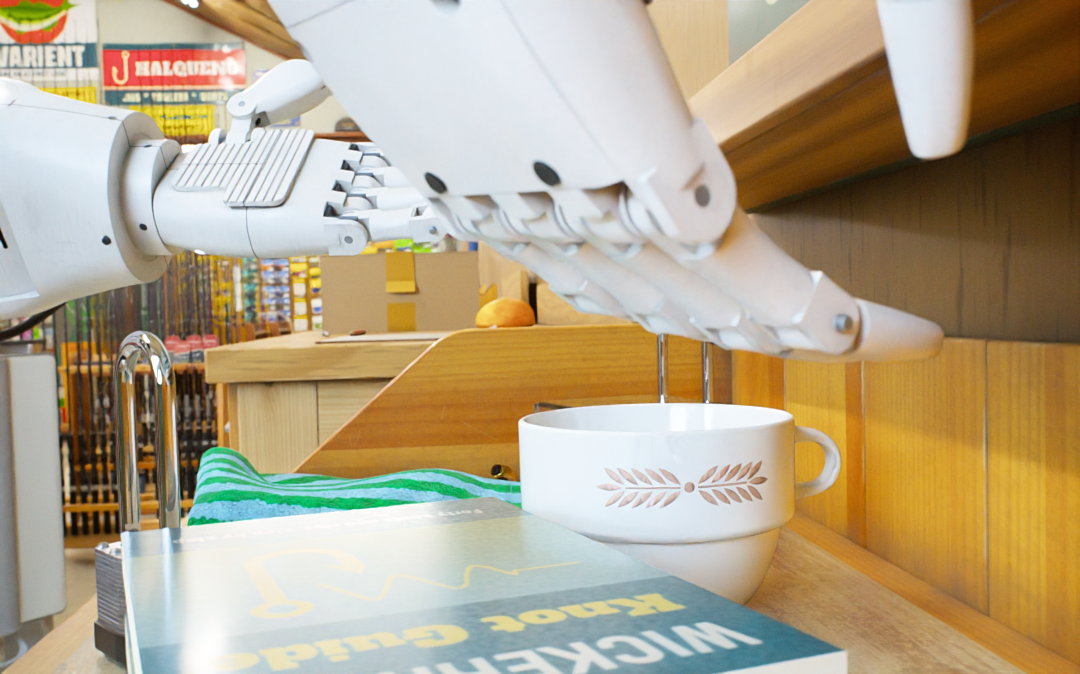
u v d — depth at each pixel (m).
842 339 0.207
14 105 0.480
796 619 0.442
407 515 0.391
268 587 0.293
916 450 0.515
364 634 0.248
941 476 0.490
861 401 0.579
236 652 0.237
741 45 0.764
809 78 0.341
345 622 0.258
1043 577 0.410
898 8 0.159
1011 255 0.451
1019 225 0.444
